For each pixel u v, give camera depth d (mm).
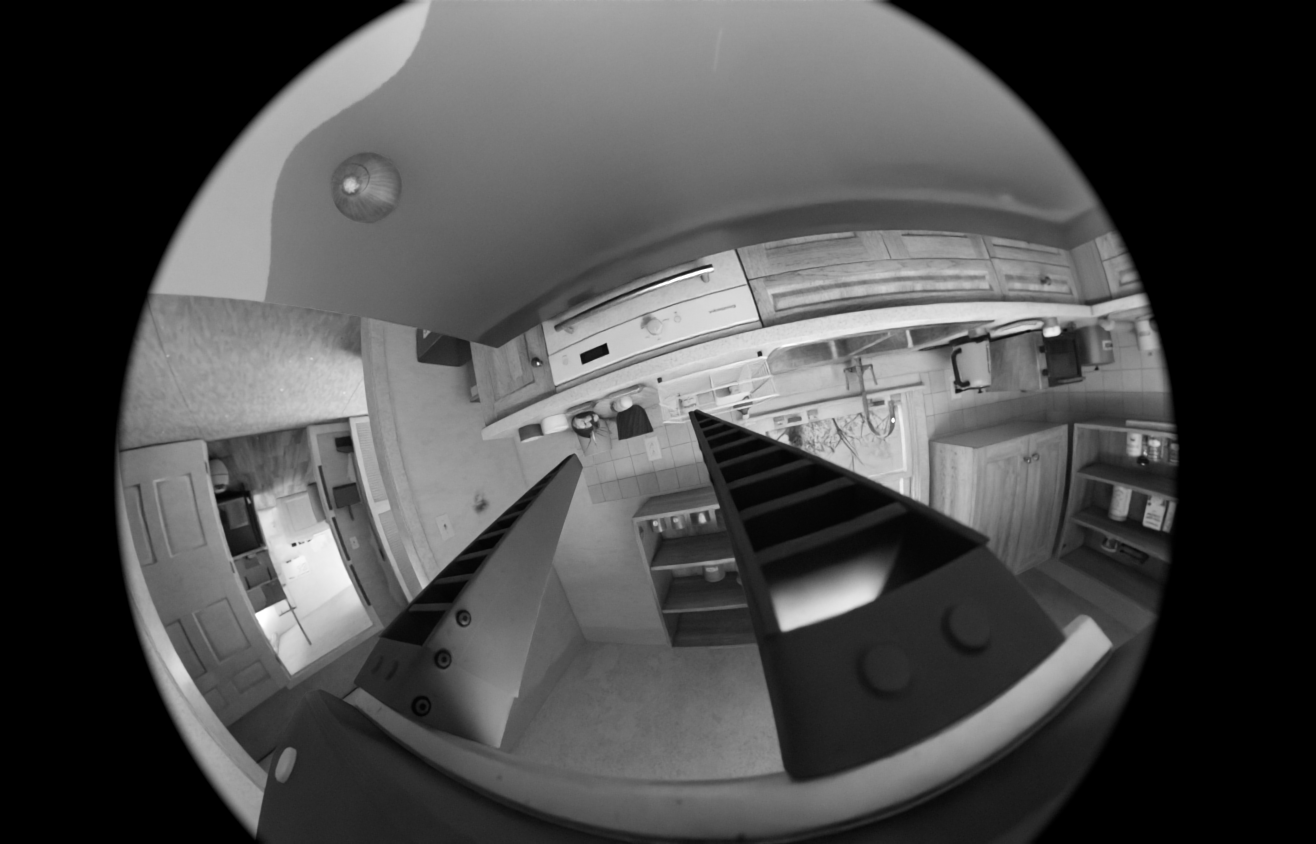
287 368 661
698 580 1321
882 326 448
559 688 1332
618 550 1503
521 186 192
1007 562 580
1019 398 616
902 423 952
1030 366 385
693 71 82
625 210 281
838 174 197
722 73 82
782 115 123
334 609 2683
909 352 822
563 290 455
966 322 370
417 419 933
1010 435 543
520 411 752
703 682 1201
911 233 345
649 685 1266
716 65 74
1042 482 458
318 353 757
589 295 502
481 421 1310
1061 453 383
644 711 1093
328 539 3457
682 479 1300
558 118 119
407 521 822
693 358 584
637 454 1339
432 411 1013
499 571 54
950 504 778
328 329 680
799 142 157
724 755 761
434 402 1026
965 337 516
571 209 255
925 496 933
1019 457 506
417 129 72
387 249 183
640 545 1086
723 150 184
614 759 835
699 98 113
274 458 1269
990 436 629
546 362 720
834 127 121
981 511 617
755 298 530
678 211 298
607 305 567
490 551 56
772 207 291
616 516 1455
